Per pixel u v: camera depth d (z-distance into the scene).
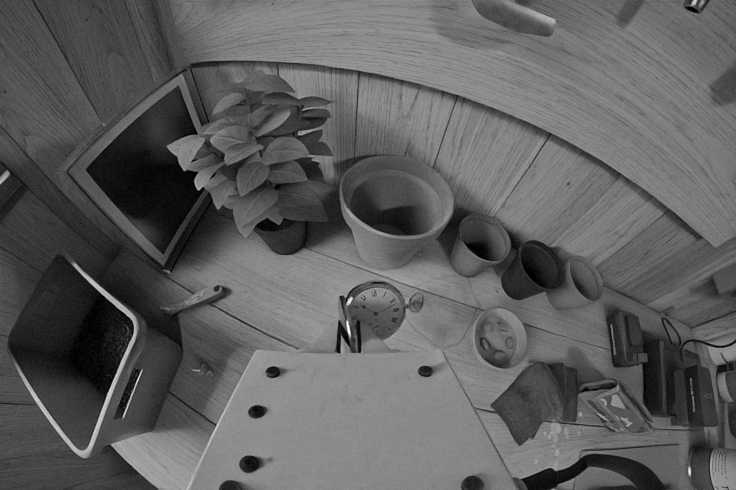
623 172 0.216
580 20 0.125
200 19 0.230
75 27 0.138
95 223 0.312
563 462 0.236
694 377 0.191
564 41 0.149
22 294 0.177
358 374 0.094
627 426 0.211
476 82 0.227
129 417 0.178
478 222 0.388
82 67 0.180
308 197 0.277
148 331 0.220
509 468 0.242
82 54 0.169
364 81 0.300
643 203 0.249
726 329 0.248
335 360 0.102
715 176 0.132
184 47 0.274
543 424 0.275
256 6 0.211
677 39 0.081
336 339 0.140
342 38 0.232
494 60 0.199
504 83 0.215
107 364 0.247
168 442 0.223
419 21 0.193
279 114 0.199
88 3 0.133
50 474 0.171
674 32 0.079
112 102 0.262
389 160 0.353
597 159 0.248
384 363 0.101
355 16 0.206
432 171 0.340
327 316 0.355
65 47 0.141
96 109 0.238
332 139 0.403
